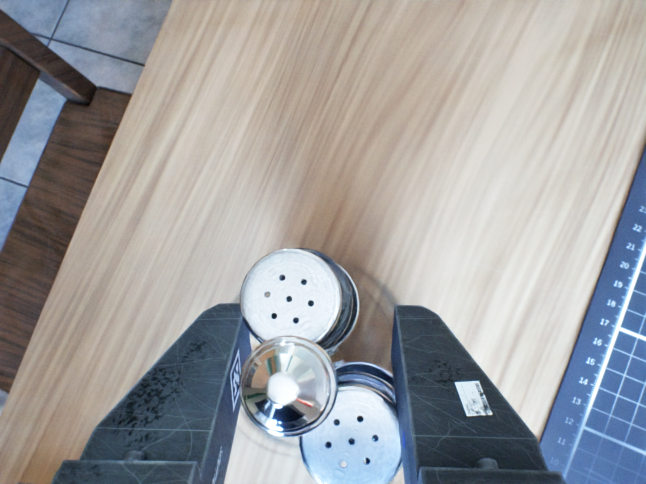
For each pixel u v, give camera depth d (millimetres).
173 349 169
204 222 277
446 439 137
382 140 273
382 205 268
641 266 246
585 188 258
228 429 160
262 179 277
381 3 286
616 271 247
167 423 143
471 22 279
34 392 272
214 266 272
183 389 154
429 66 277
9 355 587
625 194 255
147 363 267
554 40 272
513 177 262
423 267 260
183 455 134
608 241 252
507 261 256
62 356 273
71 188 613
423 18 282
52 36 1184
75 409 268
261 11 293
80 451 264
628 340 241
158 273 275
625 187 256
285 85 284
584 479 233
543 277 253
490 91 271
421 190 267
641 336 241
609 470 233
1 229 1116
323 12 289
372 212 267
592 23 271
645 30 267
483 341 251
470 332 252
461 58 276
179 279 273
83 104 633
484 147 267
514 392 246
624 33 268
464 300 255
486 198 262
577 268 252
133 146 288
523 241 257
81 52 1166
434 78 276
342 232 267
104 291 276
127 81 1141
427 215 264
